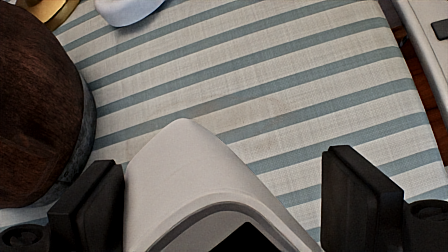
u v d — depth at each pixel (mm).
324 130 227
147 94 266
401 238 70
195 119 250
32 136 191
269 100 242
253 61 253
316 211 214
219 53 261
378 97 224
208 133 109
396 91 223
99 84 280
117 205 100
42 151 182
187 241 83
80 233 73
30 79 191
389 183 78
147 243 81
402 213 82
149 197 91
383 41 235
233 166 91
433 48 240
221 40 264
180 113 254
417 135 212
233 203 80
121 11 261
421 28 237
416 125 214
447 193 199
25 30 197
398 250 68
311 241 91
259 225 83
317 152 224
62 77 218
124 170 252
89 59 290
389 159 212
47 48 209
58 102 212
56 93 210
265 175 228
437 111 1043
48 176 205
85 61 291
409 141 212
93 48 293
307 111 233
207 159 92
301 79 240
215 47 263
